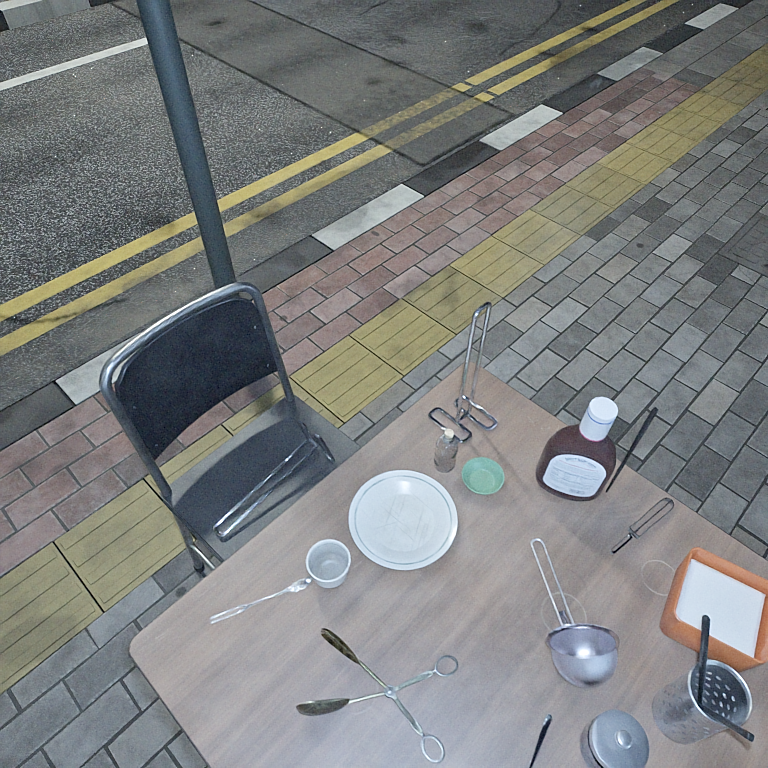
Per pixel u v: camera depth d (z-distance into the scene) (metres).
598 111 3.532
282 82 3.691
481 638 0.887
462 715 0.822
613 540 0.991
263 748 0.793
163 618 0.898
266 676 0.849
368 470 1.068
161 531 1.790
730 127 3.436
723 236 2.773
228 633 0.886
